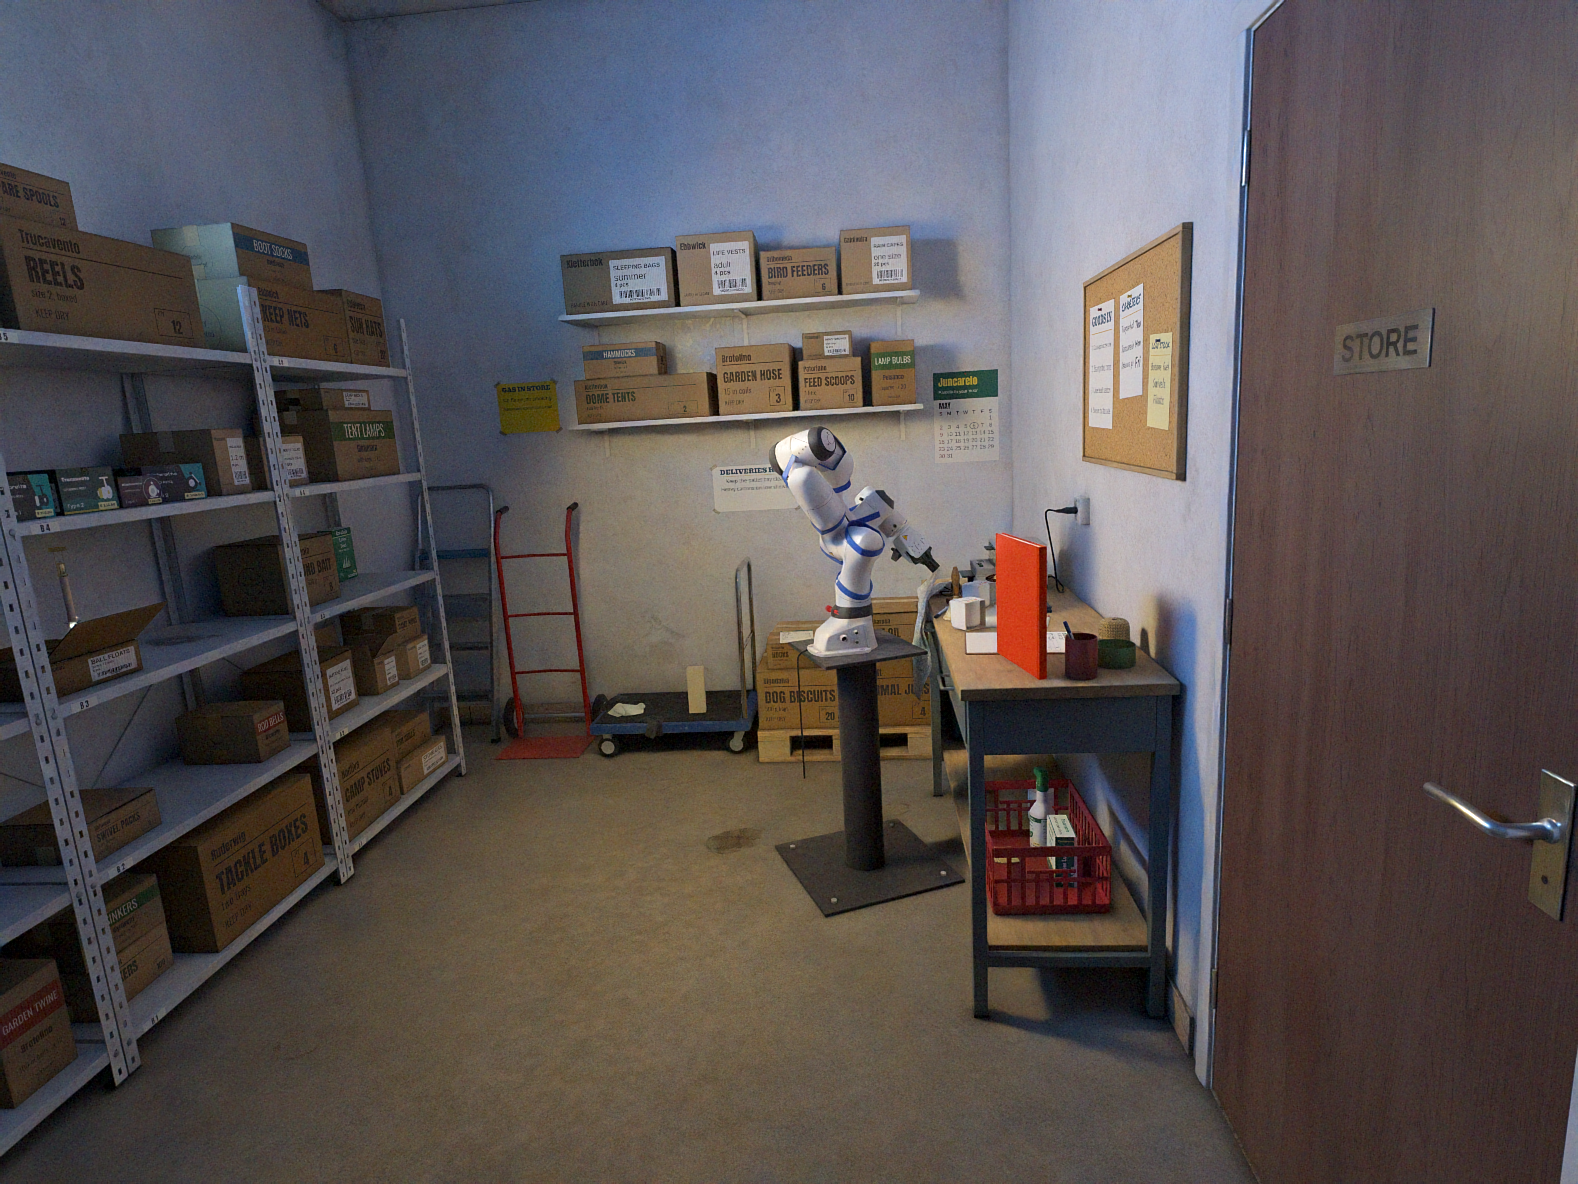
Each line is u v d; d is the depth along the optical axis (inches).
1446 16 39.78
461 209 162.07
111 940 82.43
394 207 163.04
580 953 99.39
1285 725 58.28
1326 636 52.54
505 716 168.57
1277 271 56.79
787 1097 76.42
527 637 177.49
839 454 106.18
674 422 154.61
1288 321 55.60
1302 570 55.13
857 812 111.34
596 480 169.90
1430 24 40.89
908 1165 68.78
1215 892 71.08
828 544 106.80
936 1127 72.27
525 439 169.52
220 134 125.74
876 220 156.26
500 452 170.45
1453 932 41.94
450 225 162.80
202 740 107.81
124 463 102.78
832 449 101.29
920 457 163.74
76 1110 79.92
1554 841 35.02
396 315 166.95
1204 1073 74.59
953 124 152.12
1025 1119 72.54
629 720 157.84
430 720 172.27
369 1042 86.68
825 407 152.65
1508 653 37.54
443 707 181.61
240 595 115.28
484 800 143.02
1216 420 67.40
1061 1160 68.40
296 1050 86.15
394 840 130.53
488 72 156.98
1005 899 91.53
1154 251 77.95
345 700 126.69
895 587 168.98
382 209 163.29
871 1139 71.46
